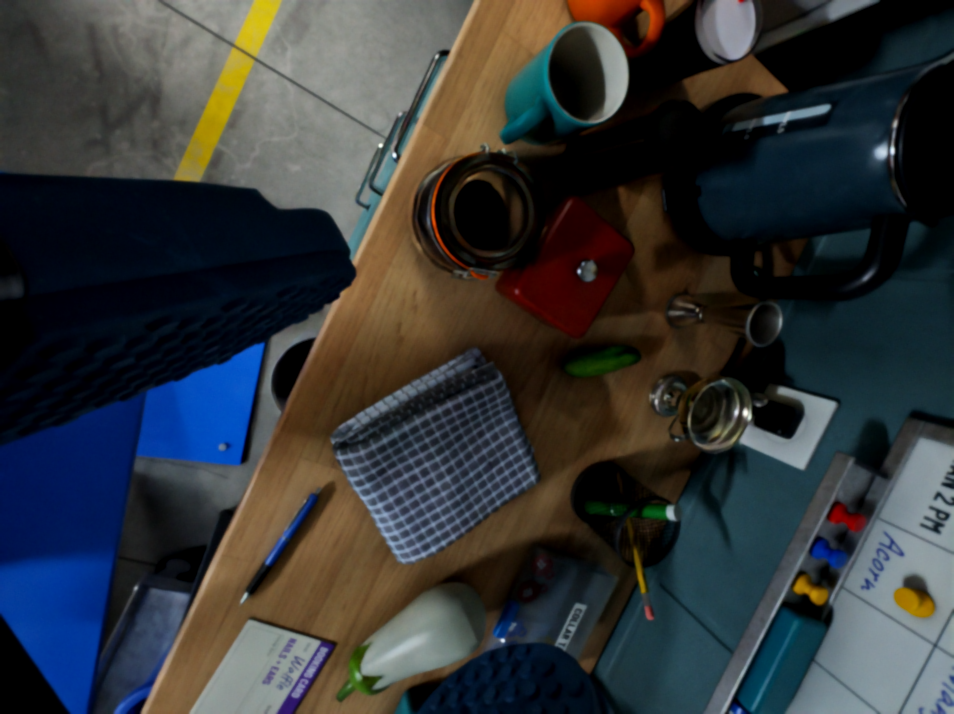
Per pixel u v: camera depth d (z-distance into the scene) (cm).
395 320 47.5
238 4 110.6
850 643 42.3
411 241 46.6
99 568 47.5
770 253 61.5
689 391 52.1
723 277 59.7
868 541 44.2
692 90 53.4
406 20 122.6
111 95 106.3
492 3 44.8
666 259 56.5
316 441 47.2
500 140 42.8
